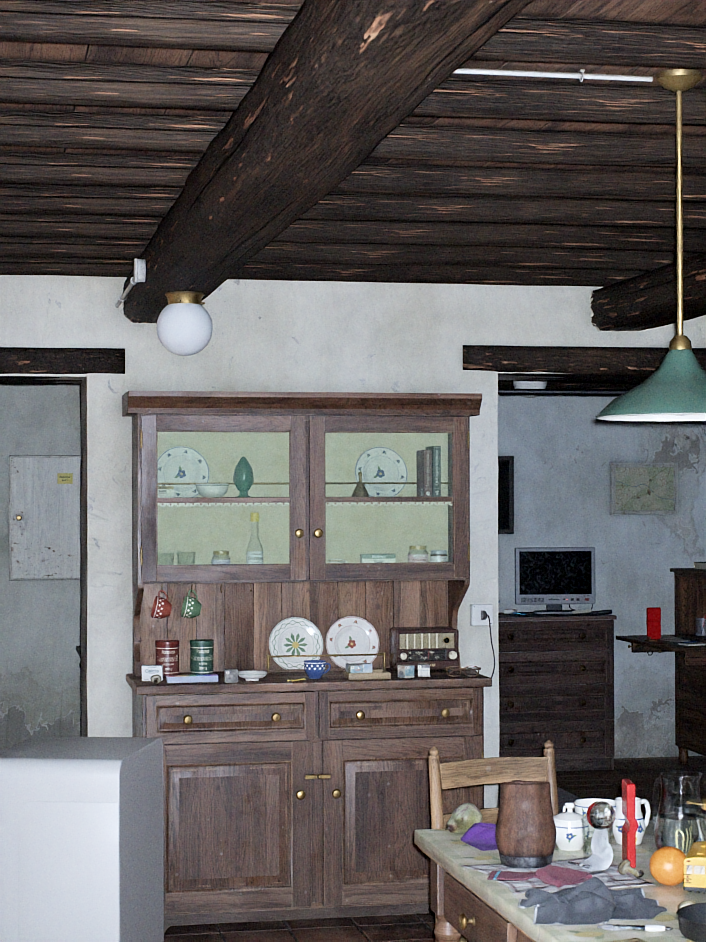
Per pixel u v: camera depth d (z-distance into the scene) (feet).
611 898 11.579
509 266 21.404
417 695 21.893
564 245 19.760
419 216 17.725
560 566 34.887
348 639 23.214
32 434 33.758
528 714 34.030
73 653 33.846
